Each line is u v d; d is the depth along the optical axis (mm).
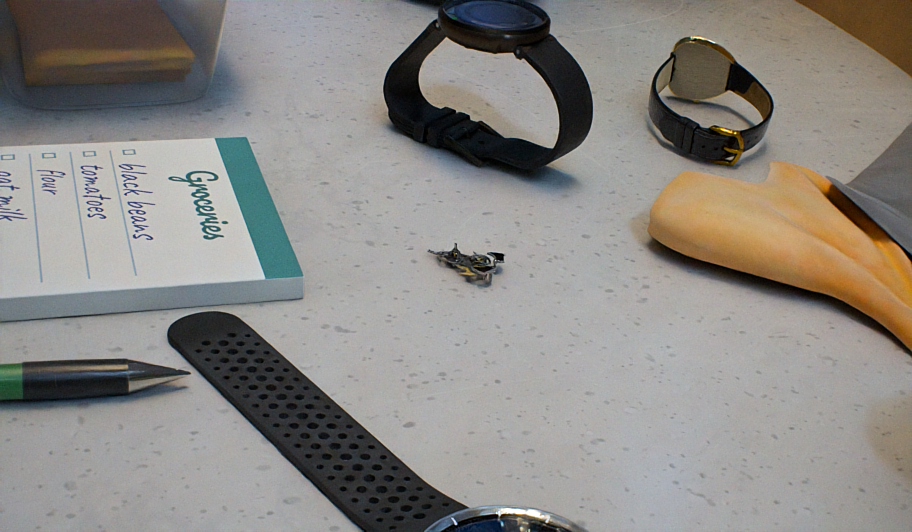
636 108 562
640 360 393
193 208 432
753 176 513
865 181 511
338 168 486
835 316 426
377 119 527
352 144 505
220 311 392
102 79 526
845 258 426
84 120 502
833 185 468
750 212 440
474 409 364
